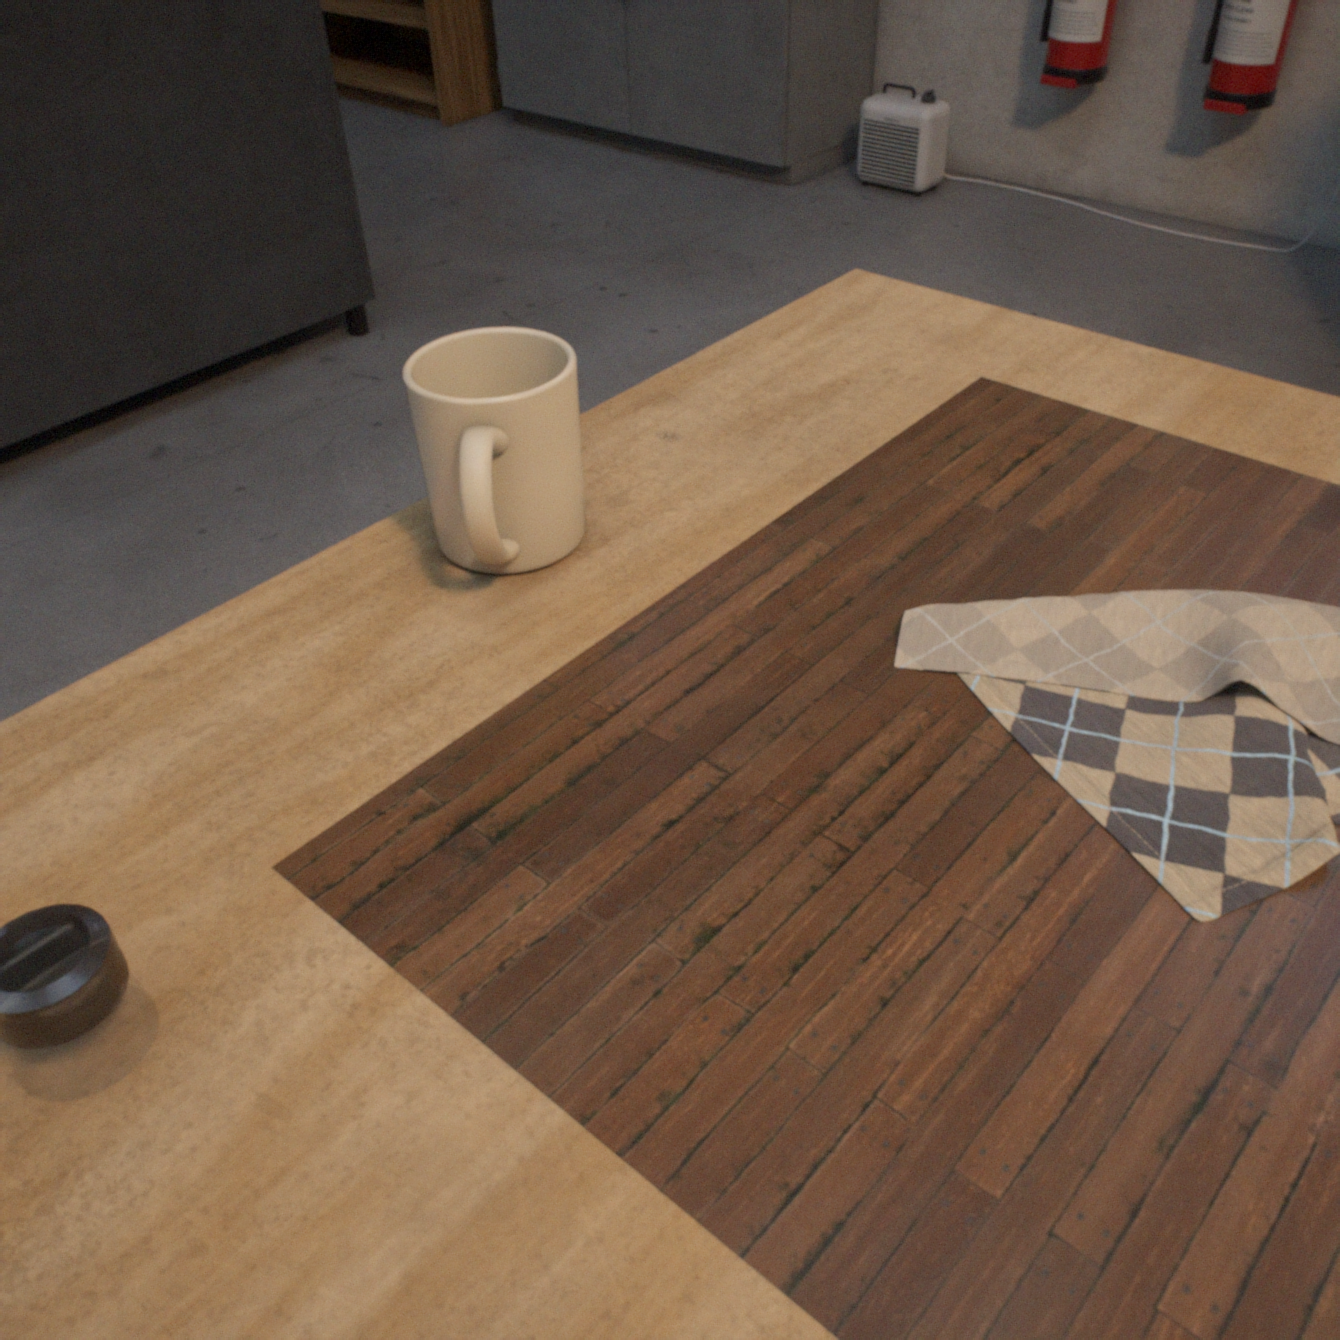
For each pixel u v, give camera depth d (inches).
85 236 82.86
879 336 31.36
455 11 147.86
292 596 23.09
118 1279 13.15
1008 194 126.75
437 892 17.23
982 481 25.52
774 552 23.69
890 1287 12.80
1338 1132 13.99
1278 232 114.71
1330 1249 12.96
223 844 18.12
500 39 145.75
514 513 22.41
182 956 16.52
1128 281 107.75
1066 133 123.30
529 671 21.09
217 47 84.54
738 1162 13.94
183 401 95.18
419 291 111.24
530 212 127.17
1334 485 24.95
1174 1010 15.33
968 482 25.51
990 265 111.70
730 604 22.40
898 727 19.62
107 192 82.81
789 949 16.26
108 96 80.42
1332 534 23.55
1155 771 18.57
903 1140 14.08
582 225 123.57
